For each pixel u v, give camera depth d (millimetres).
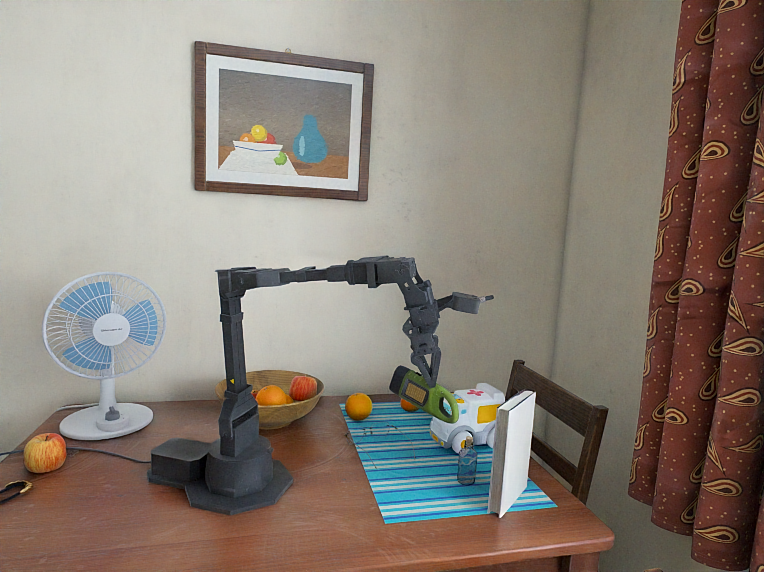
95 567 751
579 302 1594
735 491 866
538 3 1536
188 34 1323
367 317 1554
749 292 827
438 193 1550
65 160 1299
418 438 1261
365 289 1540
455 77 1509
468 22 1494
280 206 1444
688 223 997
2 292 1309
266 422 1208
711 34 951
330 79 1415
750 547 893
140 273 1382
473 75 1521
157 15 1300
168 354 1430
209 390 1473
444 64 1495
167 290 1405
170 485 982
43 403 1372
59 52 1261
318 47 1405
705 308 933
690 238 939
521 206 1622
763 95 805
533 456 1775
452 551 831
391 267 835
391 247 1540
